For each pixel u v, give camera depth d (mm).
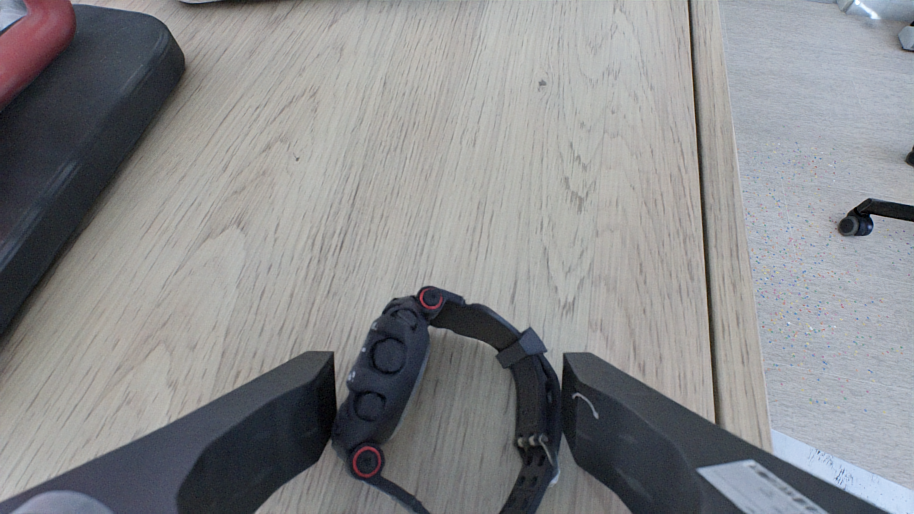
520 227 194
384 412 112
